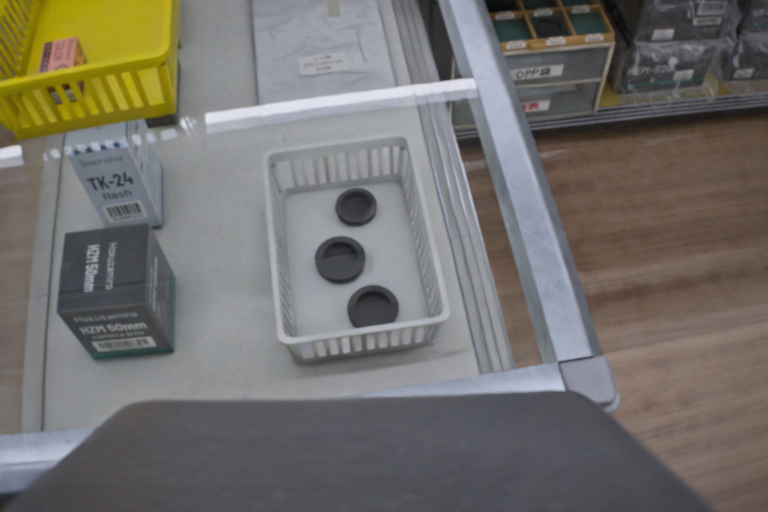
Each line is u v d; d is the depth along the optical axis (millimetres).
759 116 1896
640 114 1793
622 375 1530
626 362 1545
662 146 1843
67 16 785
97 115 687
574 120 1782
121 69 639
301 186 1031
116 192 942
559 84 1688
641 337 1574
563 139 1859
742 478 1399
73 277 839
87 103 713
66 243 864
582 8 1626
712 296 1619
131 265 846
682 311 1602
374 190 1042
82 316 829
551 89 1810
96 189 930
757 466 1410
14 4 728
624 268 1663
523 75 1646
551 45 1583
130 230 871
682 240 1698
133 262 848
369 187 1045
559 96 1807
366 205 1026
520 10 1636
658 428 1466
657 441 1452
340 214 1005
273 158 982
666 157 1825
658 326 1586
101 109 681
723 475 1406
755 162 1814
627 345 1565
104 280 836
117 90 720
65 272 843
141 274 840
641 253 1682
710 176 1793
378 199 1034
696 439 1449
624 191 1773
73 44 708
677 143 1848
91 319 837
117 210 972
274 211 959
